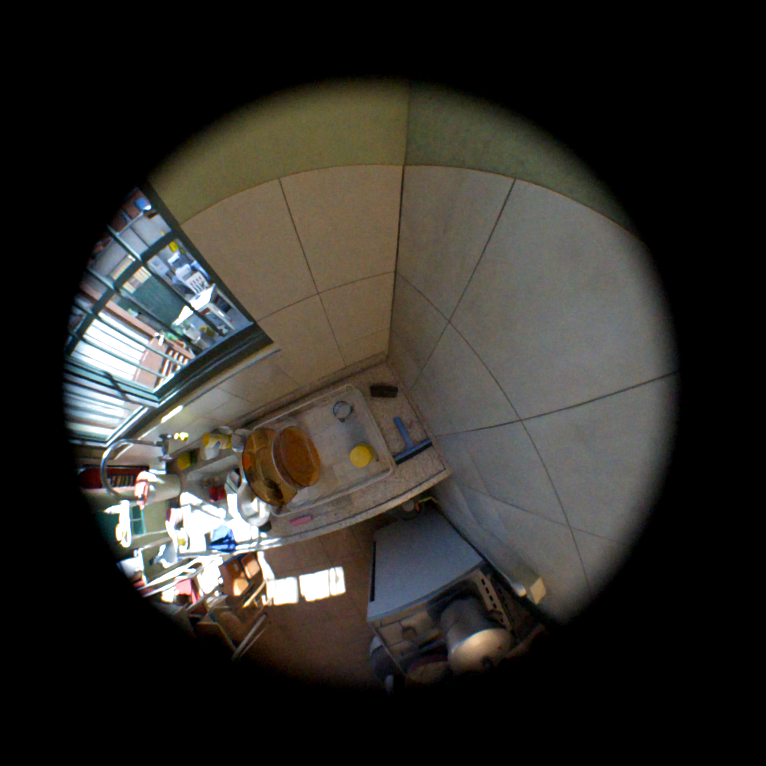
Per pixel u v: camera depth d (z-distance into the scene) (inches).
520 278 4.00
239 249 5.57
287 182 3.98
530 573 5.91
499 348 6.47
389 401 22.66
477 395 9.43
